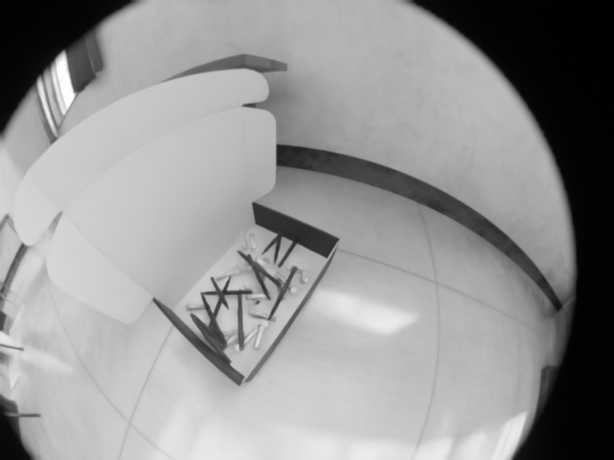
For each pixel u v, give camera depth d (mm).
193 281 390
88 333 333
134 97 91
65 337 316
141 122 124
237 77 167
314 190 577
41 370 220
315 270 405
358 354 302
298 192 573
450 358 256
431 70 134
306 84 370
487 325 266
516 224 259
